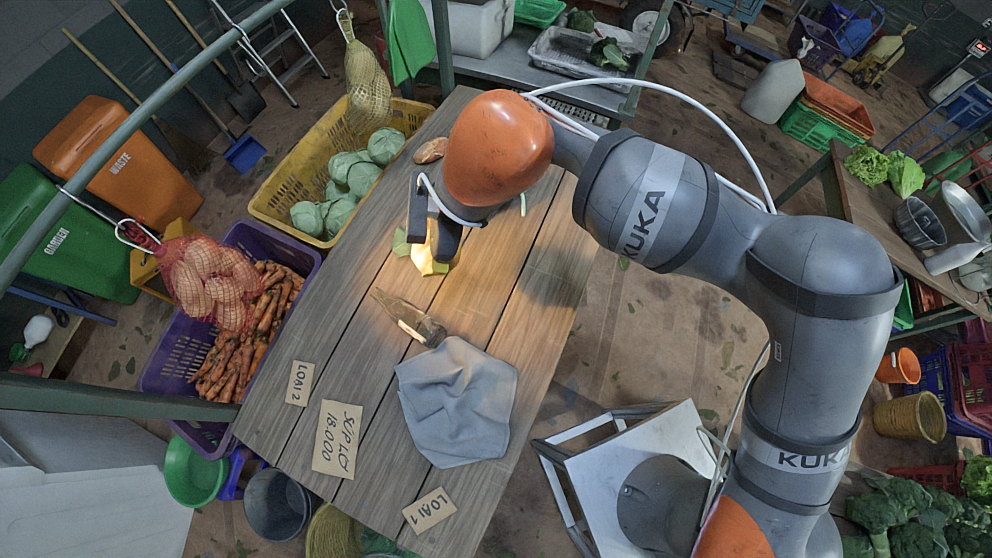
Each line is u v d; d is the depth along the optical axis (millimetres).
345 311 734
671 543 483
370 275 770
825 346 215
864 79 2597
